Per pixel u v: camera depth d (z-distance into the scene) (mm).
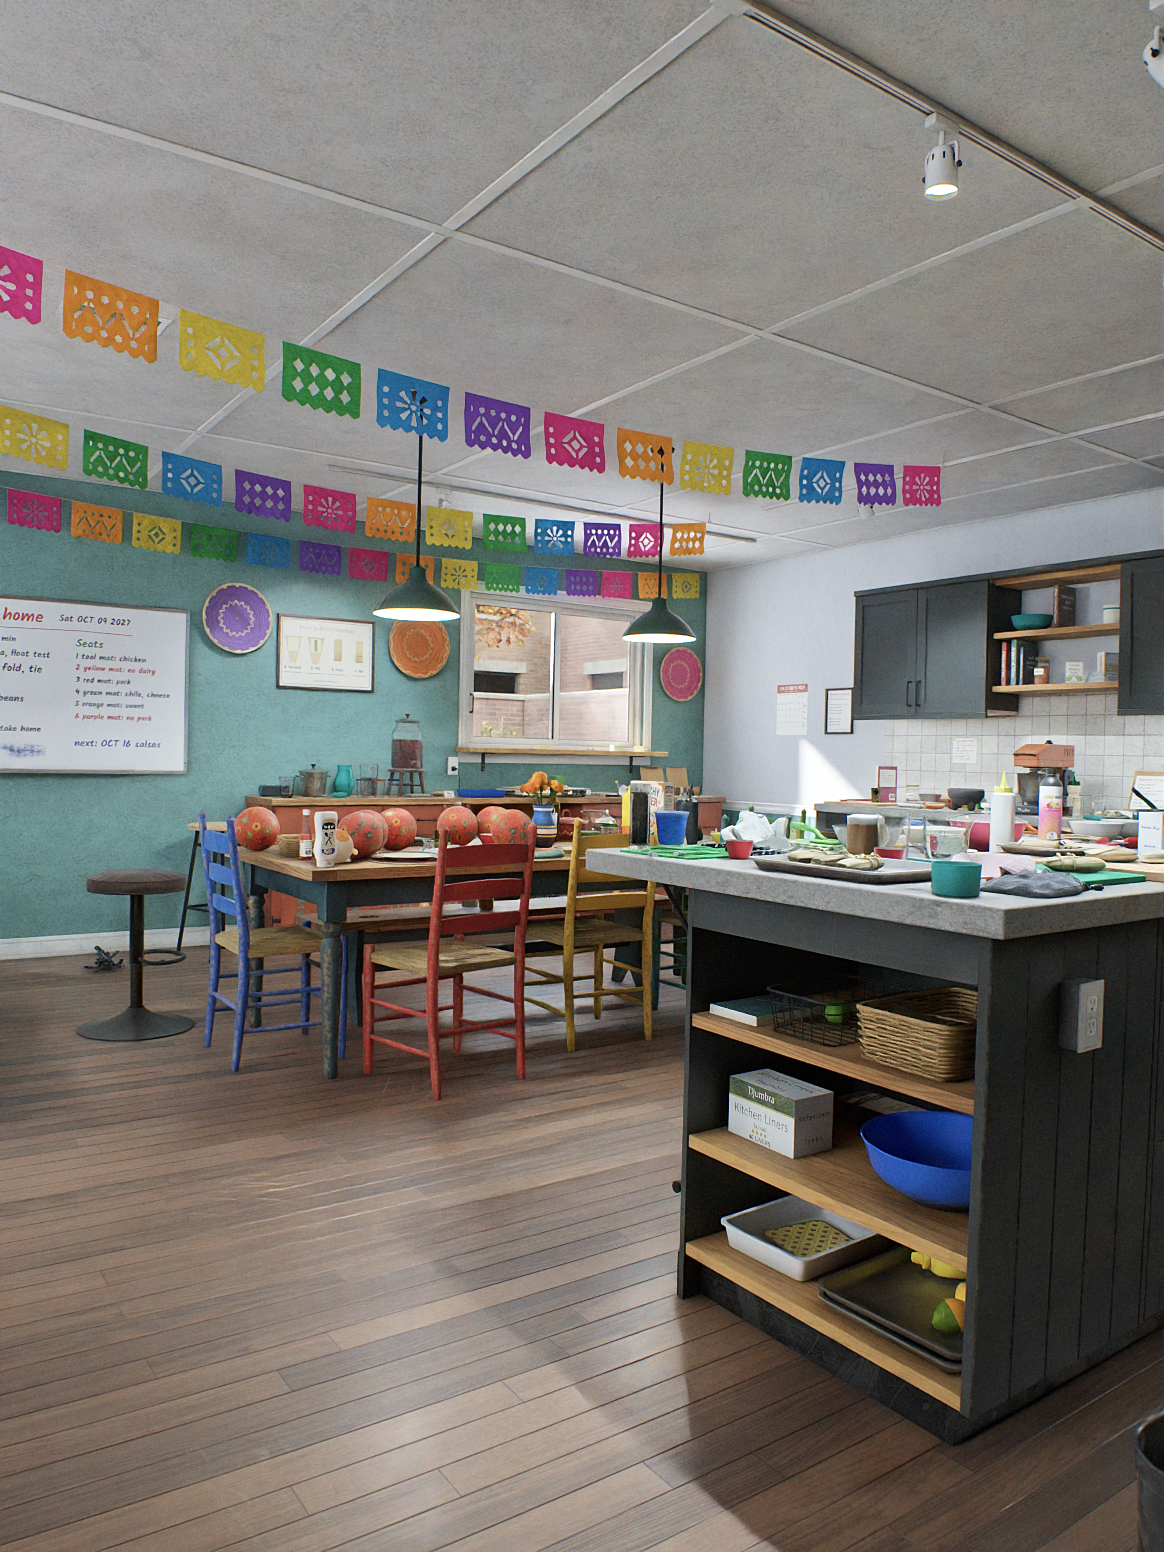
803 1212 2447
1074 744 6018
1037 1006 1789
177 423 4888
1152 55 1951
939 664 6389
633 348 3899
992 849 2575
